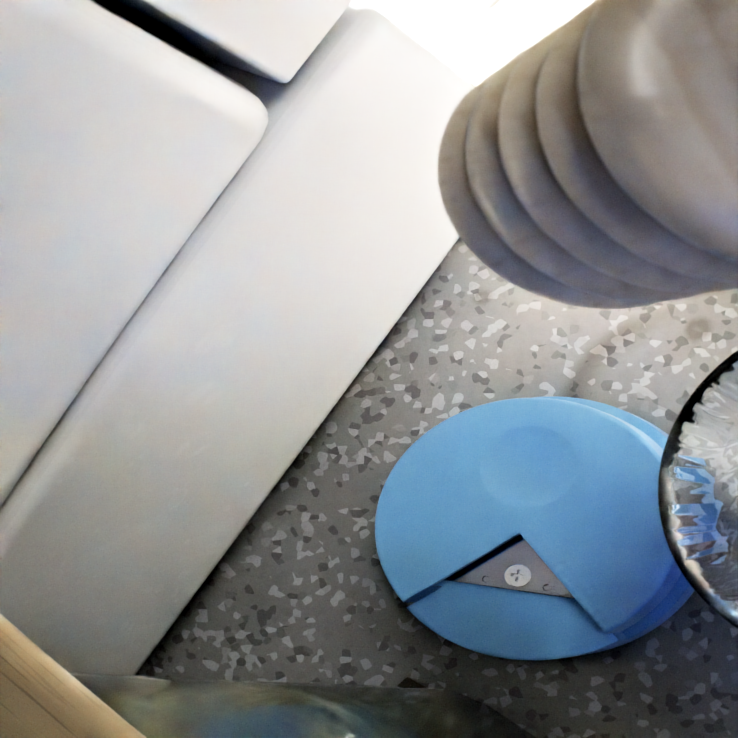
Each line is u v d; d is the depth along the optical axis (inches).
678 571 9.47
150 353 8.70
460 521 10.04
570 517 9.66
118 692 6.64
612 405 10.54
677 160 2.16
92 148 7.19
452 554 10.00
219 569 11.80
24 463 8.44
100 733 5.89
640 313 10.61
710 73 2.17
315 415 10.75
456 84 9.43
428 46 11.56
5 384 7.82
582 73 2.20
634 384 10.50
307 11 7.87
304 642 11.26
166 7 7.03
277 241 8.98
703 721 9.62
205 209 8.28
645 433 10.02
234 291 8.97
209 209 8.45
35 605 9.43
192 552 10.63
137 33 7.03
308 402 10.55
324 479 11.54
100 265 7.83
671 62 2.15
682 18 2.17
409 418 11.31
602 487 9.61
